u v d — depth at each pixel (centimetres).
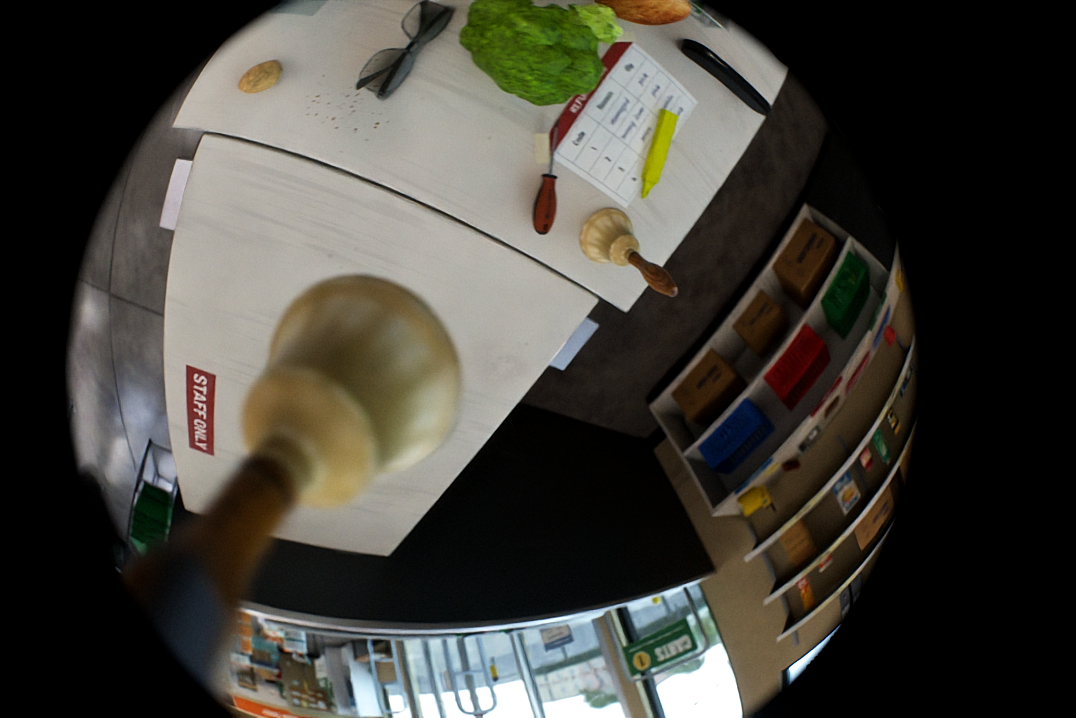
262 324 43.9
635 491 195.7
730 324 185.0
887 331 99.0
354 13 21.3
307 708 539.9
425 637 152.9
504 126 35.3
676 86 32.9
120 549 193.6
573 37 19.7
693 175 42.5
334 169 34.5
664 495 210.8
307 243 38.9
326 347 10.0
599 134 37.3
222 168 29.1
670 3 15.6
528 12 17.9
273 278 40.4
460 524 119.2
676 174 42.2
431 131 34.1
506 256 46.4
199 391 47.2
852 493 104.9
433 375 12.8
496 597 103.2
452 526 116.8
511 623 97.2
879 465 98.8
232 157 28.8
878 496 80.4
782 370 150.1
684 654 155.6
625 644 207.3
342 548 87.8
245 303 41.2
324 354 9.6
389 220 40.0
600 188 42.3
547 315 53.9
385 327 11.8
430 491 76.6
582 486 172.8
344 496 9.5
